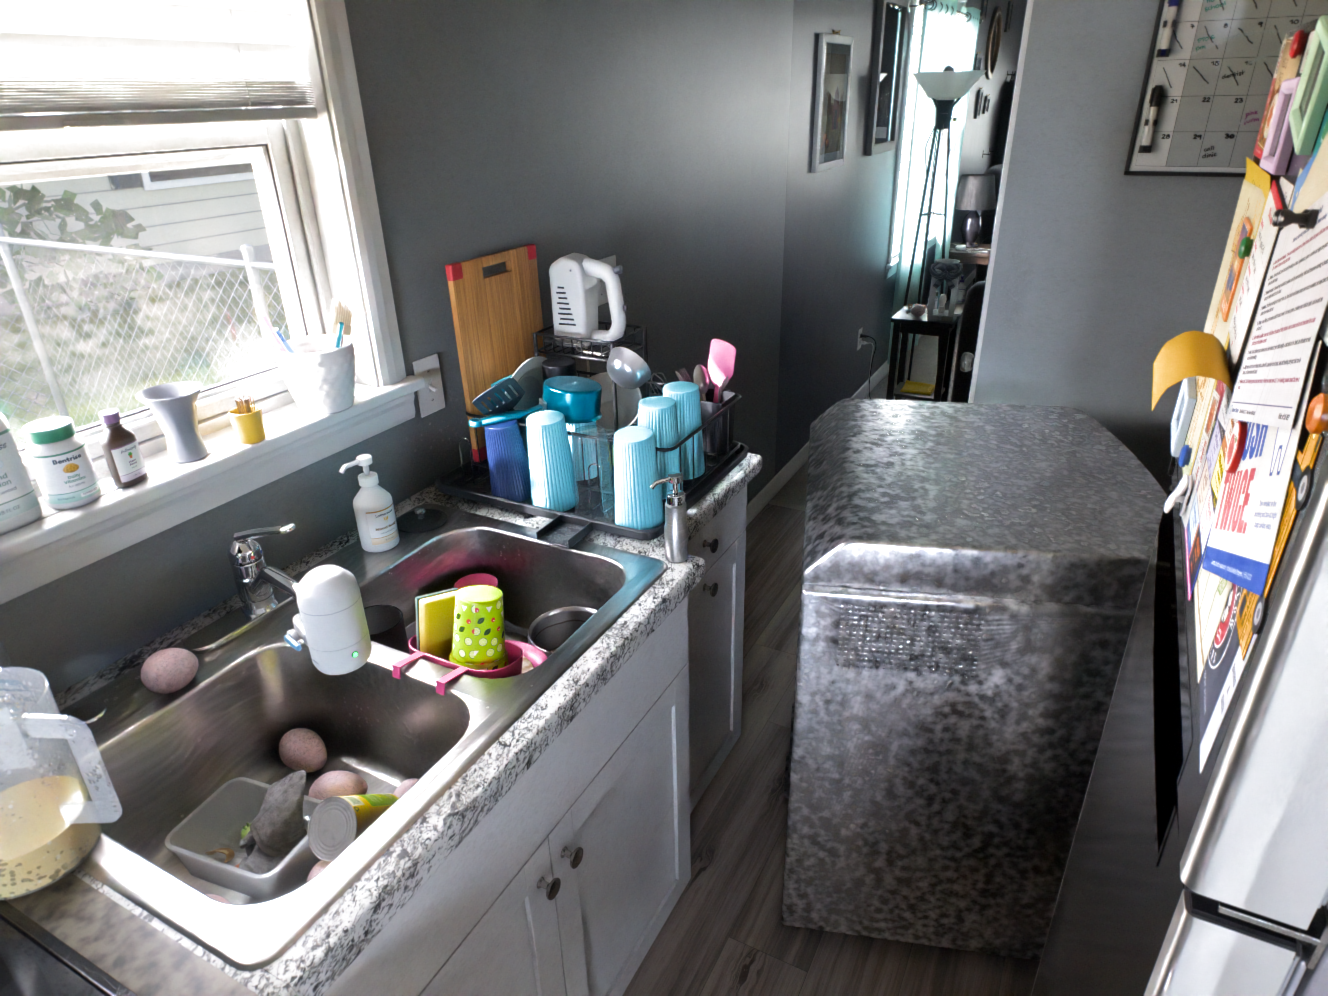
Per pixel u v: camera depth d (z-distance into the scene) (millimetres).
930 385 4414
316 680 1258
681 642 1498
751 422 3337
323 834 1040
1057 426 1797
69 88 1034
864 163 4039
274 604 1300
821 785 1582
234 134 1298
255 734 1235
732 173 2739
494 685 1132
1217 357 700
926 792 1545
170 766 1122
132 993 751
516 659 1245
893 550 1354
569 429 1598
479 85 1636
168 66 1154
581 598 1497
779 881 1916
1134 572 1299
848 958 1743
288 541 1437
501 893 1107
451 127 1592
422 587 1506
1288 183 641
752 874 1935
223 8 1190
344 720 1269
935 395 4240
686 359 2697
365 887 849
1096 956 788
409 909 932
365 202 1425
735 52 2592
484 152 1685
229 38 1224
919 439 1747
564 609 1490
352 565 1432
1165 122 1745
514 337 1752
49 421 1089
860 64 3699
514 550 1534
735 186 2779
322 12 1287
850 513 1452
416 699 1163
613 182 2123
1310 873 463
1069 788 1485
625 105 2105
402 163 1502
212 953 786
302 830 1098
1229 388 649
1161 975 540
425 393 1658
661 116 2271
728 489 1695
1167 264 1851
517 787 1089
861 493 1519
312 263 1461
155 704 1111
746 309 3066
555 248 1958
